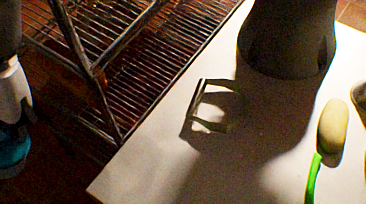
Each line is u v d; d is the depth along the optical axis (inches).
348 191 32.16
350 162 33.37
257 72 38.44
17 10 21.21
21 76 24.46
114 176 33.98
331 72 37.94
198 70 38.96
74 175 71.56
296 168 33.38
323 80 37.55
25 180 71.64
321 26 33.97
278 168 33.47
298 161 33.68
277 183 32.83
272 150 34.32
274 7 32.89
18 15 21.72
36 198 69.83
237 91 37.21
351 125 35.06
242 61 39.19
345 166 33.22
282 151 34.22
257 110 36.36
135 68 67.72
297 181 32.82
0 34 21.04
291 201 32.02
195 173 33.68
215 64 39.20
